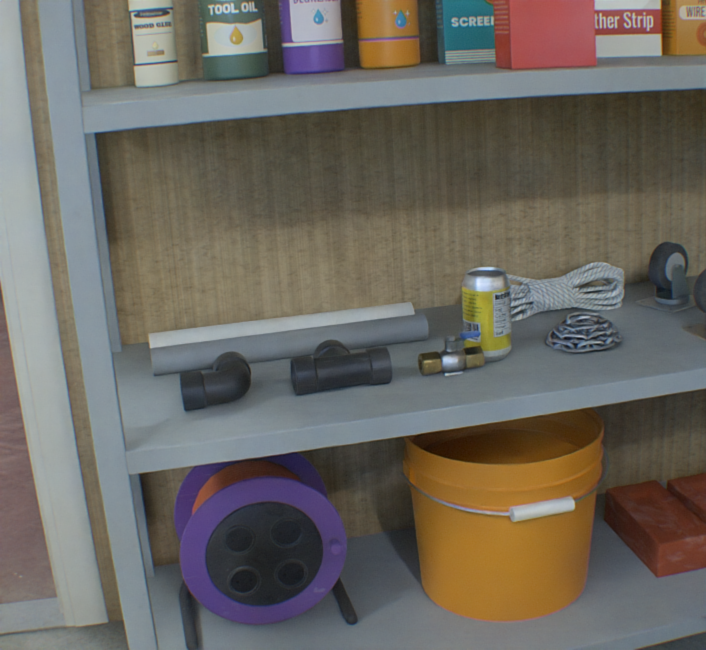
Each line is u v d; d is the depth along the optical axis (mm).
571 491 1417
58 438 1595
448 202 1637
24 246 1501
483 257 1676
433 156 1610
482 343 1378
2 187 1470
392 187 1609
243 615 1438
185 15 1466
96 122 1058
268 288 1610
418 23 1546
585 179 1679
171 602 1578
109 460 1163
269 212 1576
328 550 1439
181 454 1182
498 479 1385
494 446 1676
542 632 1436
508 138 1629
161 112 1070
